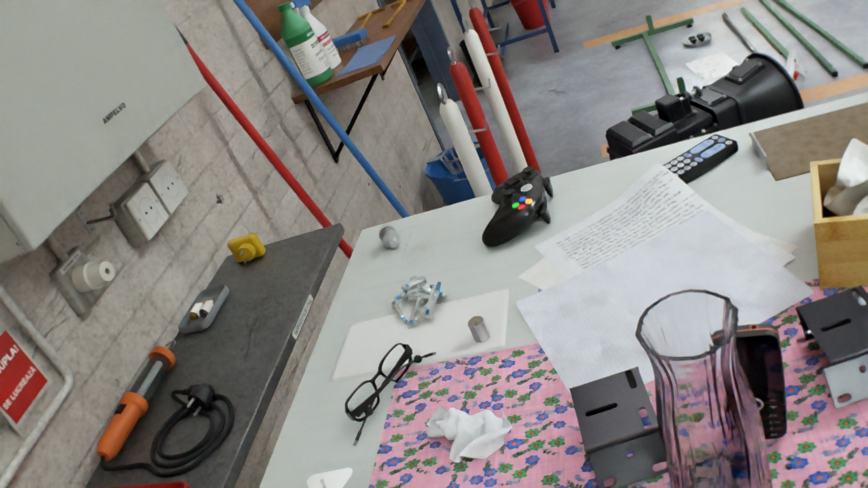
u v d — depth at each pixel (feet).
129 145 3.344
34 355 3.160
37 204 2.698
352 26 8.449
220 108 5.319
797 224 2.502
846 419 1.739
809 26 10.427
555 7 16.917
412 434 2.407
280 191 5.910
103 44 3.298
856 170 2.187
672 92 9.977
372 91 8.643
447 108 4.672
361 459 2.407
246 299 4.244
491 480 2.098
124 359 3.750
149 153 4.389
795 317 2.127
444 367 2.647
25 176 2.664
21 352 3.007
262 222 5.520
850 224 1.993
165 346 4.104
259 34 5.736
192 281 4.511
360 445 2.470
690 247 2.647
